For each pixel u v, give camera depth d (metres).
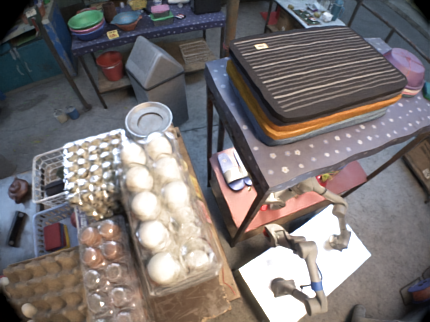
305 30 0.769
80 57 1.779
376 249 1.766
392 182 2.097
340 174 1.508
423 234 1.840
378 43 1.076
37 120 2.241
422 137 1.041
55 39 2.134
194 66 2.401
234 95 0.801
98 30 1.683
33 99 2.392
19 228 0.850
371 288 1.611
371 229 1.852
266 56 0.670
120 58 2.086
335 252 1.346
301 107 0.571
